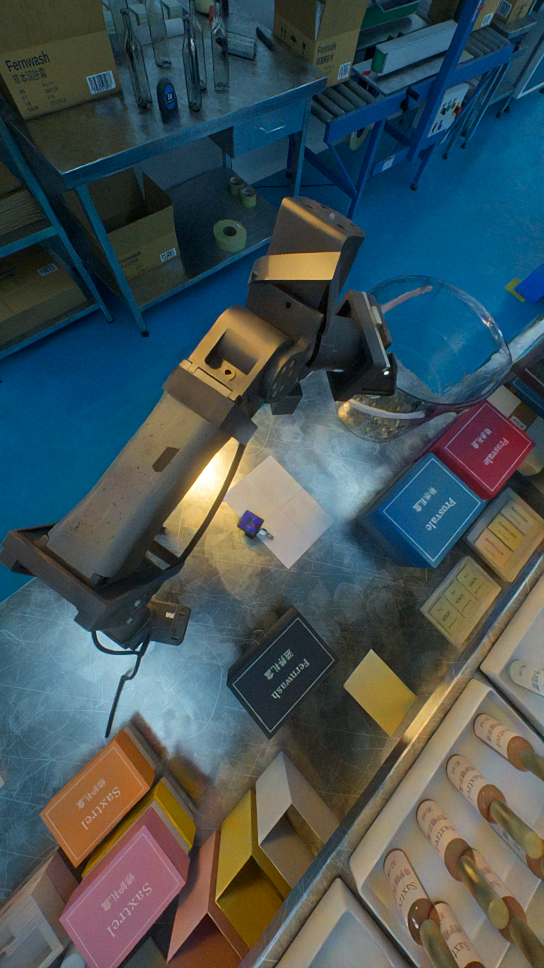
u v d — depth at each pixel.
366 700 0.584
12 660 0.532
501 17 1.850
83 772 0.461
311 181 2.155
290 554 0.644
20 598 0.560
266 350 0.199
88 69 0.942
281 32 1.304
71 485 1.364
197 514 0.644
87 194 0.998
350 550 0.663
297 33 1.266
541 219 2.372
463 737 0.361
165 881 0.400
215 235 1.592
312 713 0.567
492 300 2.046
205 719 0.544
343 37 1.298
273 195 2.065
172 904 0.471
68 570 0.190
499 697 0.354
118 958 0.375
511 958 0.299
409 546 0.557
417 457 0.693
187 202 1.700
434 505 0.577
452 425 0.711
